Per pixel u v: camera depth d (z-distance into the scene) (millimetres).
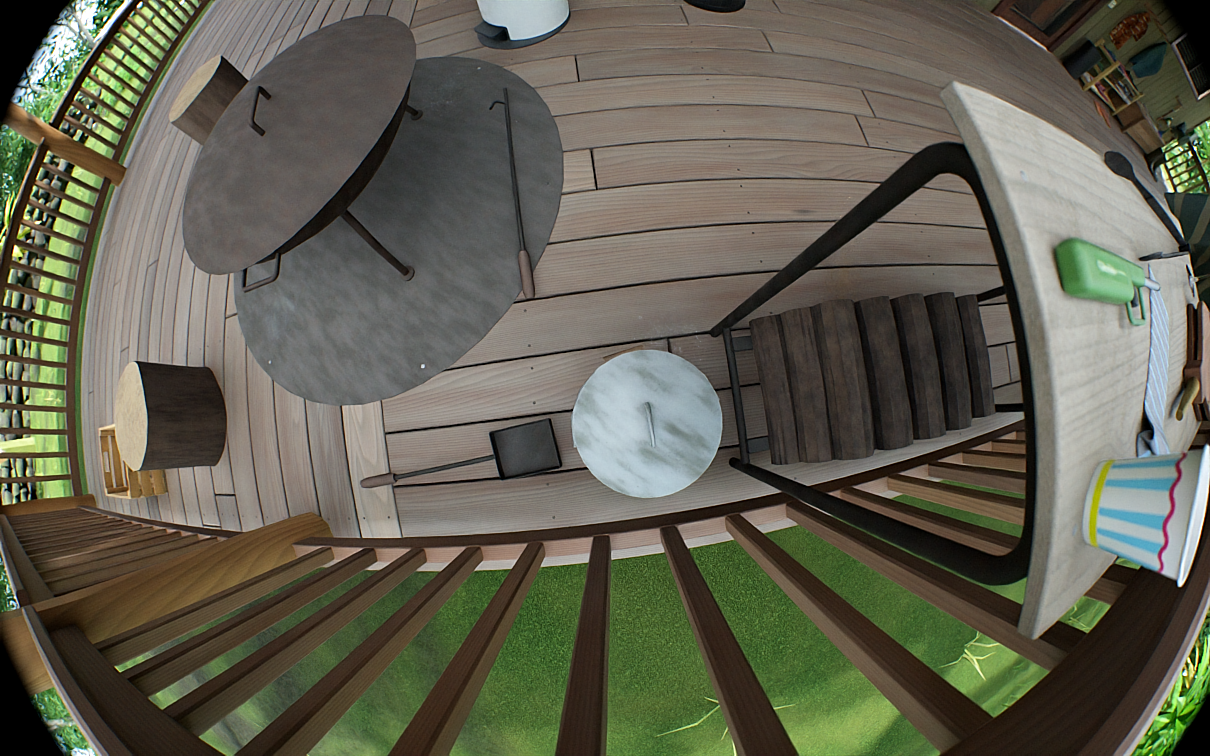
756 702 239
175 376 769
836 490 781
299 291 974
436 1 1071
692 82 1031
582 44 1043
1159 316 136
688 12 1061
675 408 707
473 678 321
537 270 983
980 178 159
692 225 997
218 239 533
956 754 109
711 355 971
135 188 1031
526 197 994
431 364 961
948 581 312
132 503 910
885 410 700
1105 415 131
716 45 1047
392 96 561
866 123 1032
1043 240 138
